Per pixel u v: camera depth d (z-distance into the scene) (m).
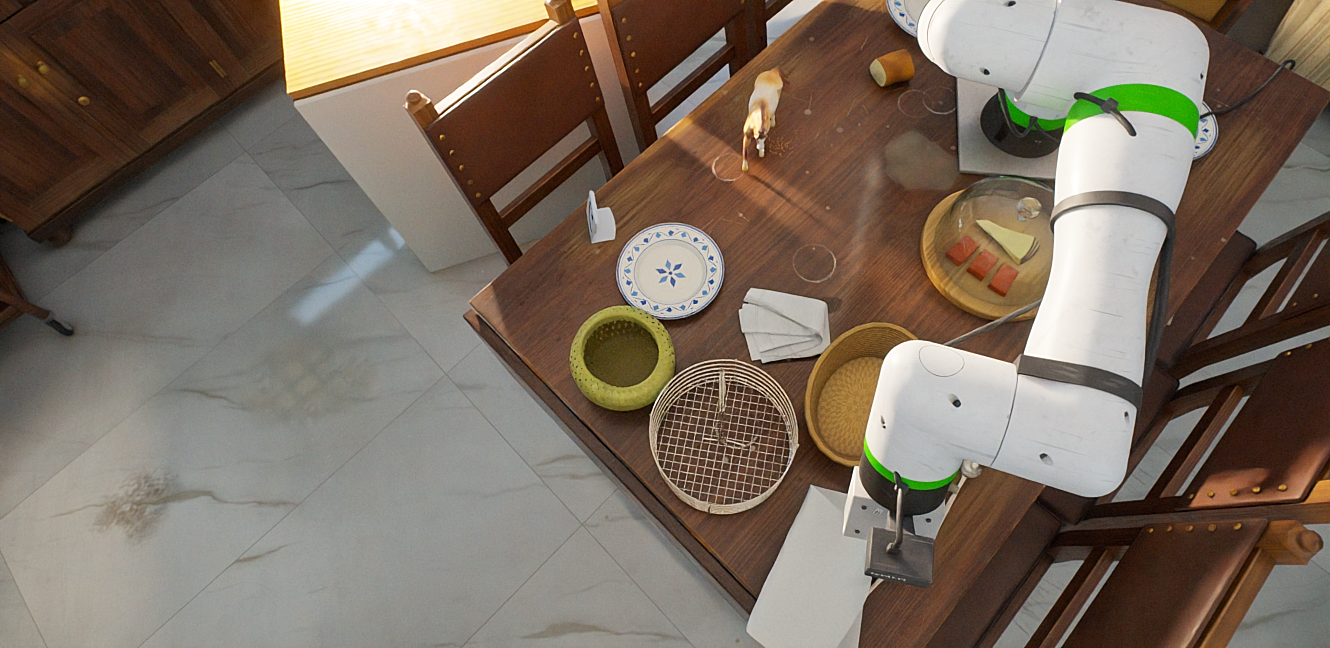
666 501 1.042
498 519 1.791
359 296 2.100
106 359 2.064
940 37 0.768
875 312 1.151
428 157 1.681
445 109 1.181
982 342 1.117
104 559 1.810
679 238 1.219
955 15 0.751
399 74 1.445
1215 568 0.826
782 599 0.947
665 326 1.164
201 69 2.196
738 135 1.324
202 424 1.955
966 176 1.253
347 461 1.882
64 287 2.185
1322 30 1.918
